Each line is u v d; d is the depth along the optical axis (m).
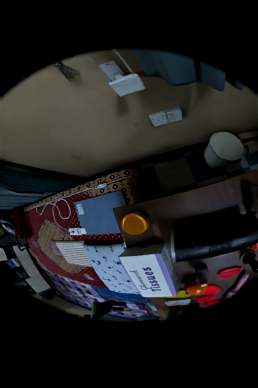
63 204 0.889
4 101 0.113
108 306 0.072
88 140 0.553
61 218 0.891
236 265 0.191
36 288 1.223
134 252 0.273
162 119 0.457
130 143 0.694
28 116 0.247
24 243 1.372
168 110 0.410
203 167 0.931
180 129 0.611
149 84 0.256
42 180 0.604
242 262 0.180
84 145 0.590
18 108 0.184
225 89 0.228
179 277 0.255
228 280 0.180
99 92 0.265
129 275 0.244
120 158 0.898
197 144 0.865
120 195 0.703
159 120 0.463
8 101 0.126
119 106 0.361
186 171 0.983
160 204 0.310
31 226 1.123
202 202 0.272
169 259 0.262
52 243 0.942
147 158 1.008
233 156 0.536
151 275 0.224
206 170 0.920
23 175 0.478
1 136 0.251
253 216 0.161
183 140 0.774
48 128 0.362
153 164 1.093
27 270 1.498
